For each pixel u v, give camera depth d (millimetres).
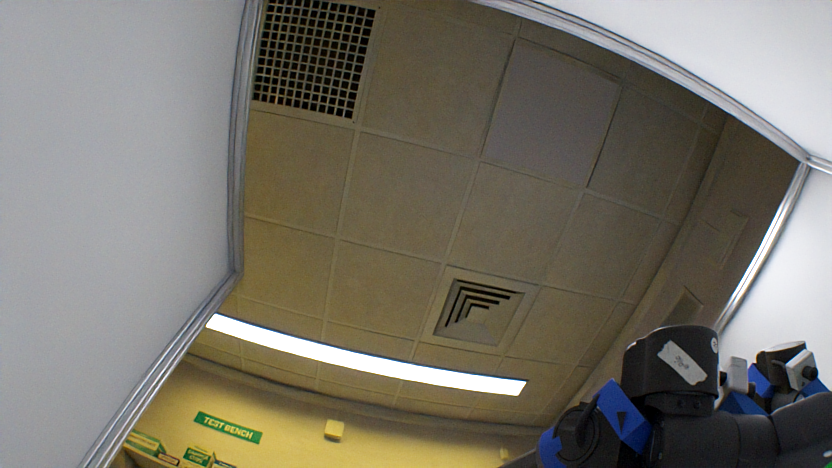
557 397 2364
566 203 1709
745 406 157
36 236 249
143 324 479
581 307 1988
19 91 192
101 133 323
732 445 131
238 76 625
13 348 218
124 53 320
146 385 473
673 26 386
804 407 115
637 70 1391
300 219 1812
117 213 386
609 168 1614
